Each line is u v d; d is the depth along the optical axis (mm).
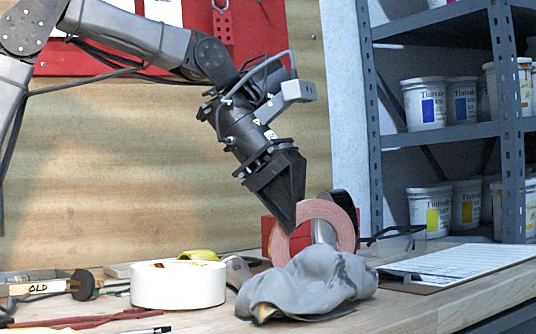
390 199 1540
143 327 726
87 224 1213
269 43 1393
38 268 1169
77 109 1242
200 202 1295
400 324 608
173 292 792
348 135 1520
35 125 1211
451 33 1605
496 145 1724
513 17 1403
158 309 794
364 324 624
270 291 671
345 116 1525
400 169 1565
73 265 1191
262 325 686
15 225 1169
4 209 1167
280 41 1404
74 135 1232
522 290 689
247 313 717
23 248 1166
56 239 1189
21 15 835
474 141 1686
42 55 1224
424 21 1342
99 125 1252
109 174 1243
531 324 730
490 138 1716
